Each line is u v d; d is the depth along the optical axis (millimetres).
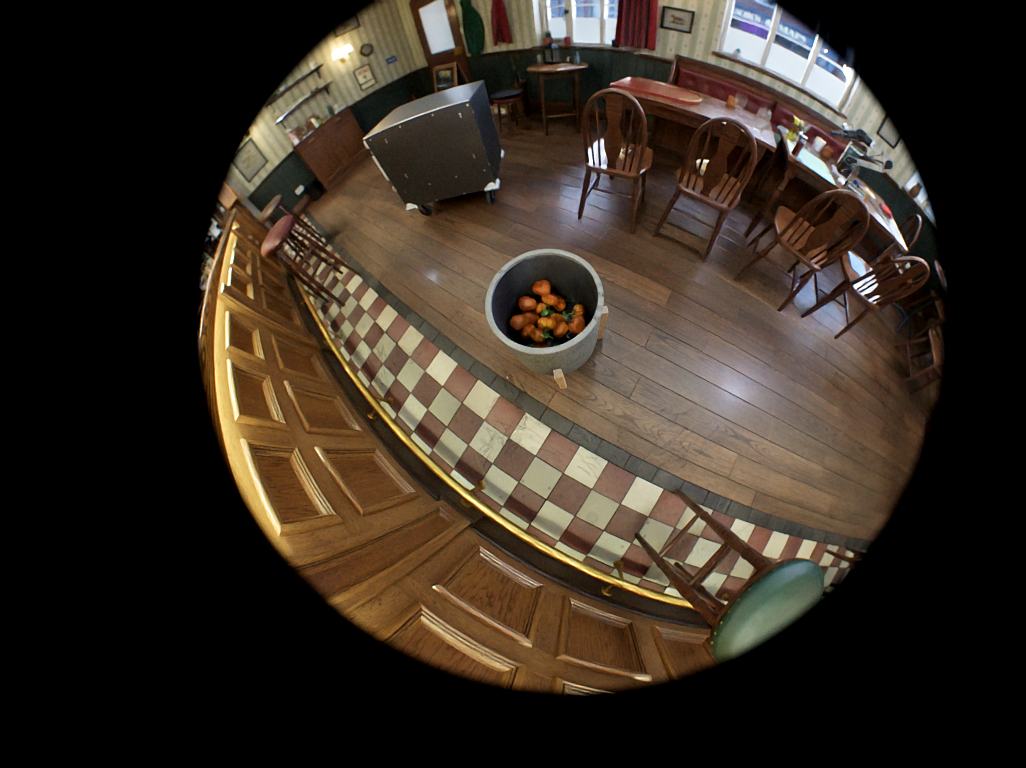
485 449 1028
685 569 665
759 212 1306
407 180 1347
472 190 1567
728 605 240
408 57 2160
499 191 1801
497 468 991
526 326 1016
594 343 949
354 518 408
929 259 857
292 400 572
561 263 908
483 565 582
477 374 1186
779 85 1091
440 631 233
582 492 940
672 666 243
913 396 846
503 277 850
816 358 1126
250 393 385
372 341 1278
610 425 1067
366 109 2246
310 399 706
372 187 2101
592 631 422
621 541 829
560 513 900
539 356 720
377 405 930
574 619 467
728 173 1798
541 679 180
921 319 1141
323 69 1199
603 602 598
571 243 1522
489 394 1142
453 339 1270
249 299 664
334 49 1093
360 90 1942
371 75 1905
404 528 495
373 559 316
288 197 1894
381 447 863
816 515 722
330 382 926
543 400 1126
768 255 1469
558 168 1909
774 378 1103
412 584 333
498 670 180
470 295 1386
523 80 2158
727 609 230
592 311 1018
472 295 1385
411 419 1083
